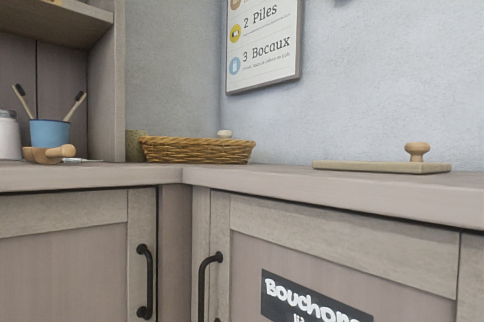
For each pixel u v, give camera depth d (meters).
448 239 0.220
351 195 0.256
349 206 0.257
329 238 0.298
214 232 0.454
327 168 0.418
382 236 0.257
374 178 0.254
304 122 0.790
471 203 0.191
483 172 0.464
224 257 0.435
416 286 0.237
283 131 0.848
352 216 0.278
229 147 0.649
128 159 0.742
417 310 0.243
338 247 0.290
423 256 0.233
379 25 0.633
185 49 0.970
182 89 0.971
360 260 0.273
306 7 0.777
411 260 0.239
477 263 0.207
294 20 0.769
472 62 0.512
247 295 0.407
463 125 0.524
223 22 1.054
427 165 0.342
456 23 0.528
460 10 0.523
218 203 0.444
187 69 0.980
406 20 0.592
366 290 0.276
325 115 0.740
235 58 0.957
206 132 1.047
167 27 0.922
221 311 0.444
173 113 0.953
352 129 0.685
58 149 0.393
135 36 0.856
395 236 0.249
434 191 0.207
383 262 0.257
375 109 0.643
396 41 0.607
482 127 0.503
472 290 0.209
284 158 0.847
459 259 0.215
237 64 0.950
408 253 0.241
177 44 0.949
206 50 1.027
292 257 0.344
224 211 0.433
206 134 1.047
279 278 0.360
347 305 0.291
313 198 0.286
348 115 0.692
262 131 0.913
